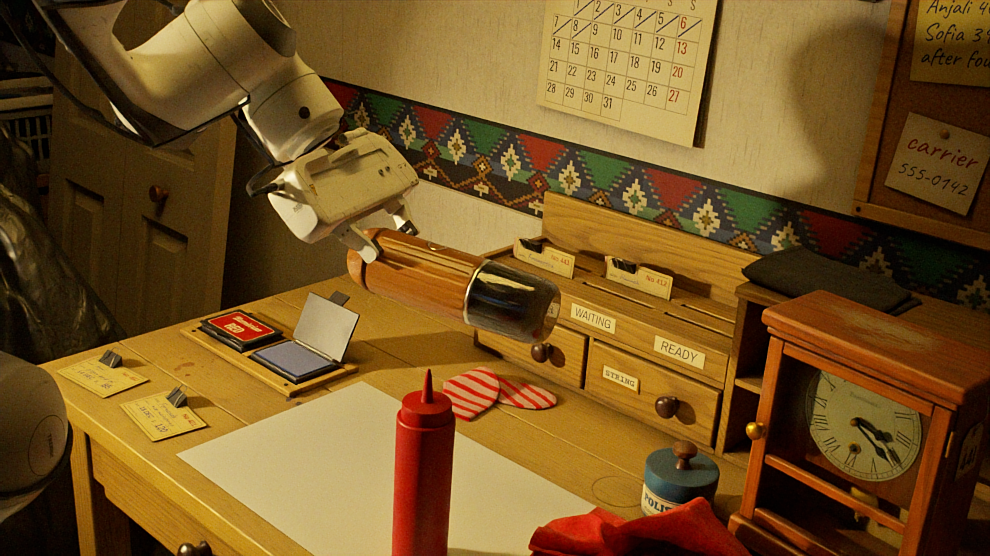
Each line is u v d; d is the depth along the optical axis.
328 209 1.001
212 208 1.808
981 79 1.063
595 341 1.311
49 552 1.555
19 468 0.611
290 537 1.030
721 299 1.332
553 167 1.502
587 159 1.456
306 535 1.035
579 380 1.343
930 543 0.915
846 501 0.952
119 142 1.998
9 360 0.632
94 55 0.857
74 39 0.829
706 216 1.344
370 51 1.715
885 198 1.165
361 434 1.225
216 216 1.817
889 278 1.166
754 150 1.274
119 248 2.038
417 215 1.731
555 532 1.019
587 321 1.316
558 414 1.301
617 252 1.430
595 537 1.018
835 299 1.004
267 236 2.053
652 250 1.389
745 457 1.214
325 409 1.276
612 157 1.425
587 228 1.457
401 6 1.640
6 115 2.166
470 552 1.024
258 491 1.102
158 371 1.347
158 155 1.918
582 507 1.109
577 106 1.434
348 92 1.779
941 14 1.077
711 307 1.315
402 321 1.541
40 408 0.625
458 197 1.653
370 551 1.017
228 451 1.173
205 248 1.835
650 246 1.389
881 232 1.188
